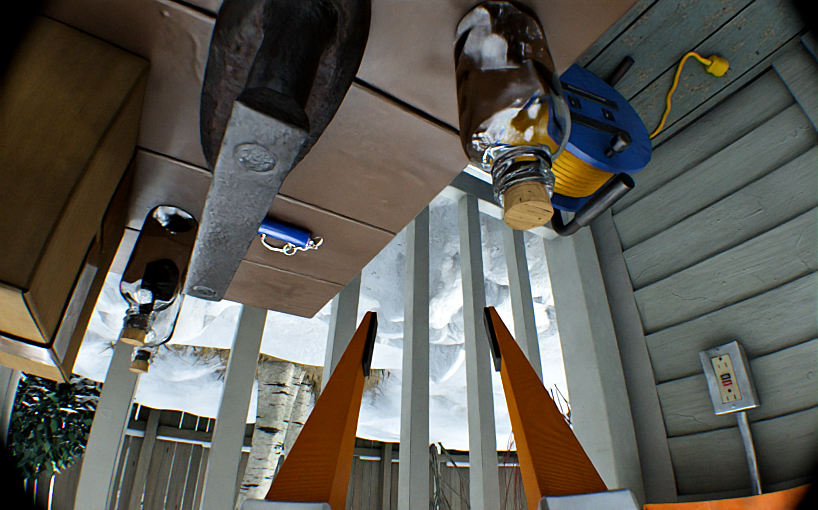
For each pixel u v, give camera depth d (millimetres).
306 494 92
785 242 628
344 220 300
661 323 808
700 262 769
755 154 709
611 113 641
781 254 631
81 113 151
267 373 2466
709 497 617
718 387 634
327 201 281
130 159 227
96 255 218
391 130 224
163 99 203
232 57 157
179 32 170
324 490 93
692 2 607
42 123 139
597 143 582
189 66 186
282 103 101
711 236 757
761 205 681
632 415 796
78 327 238
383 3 162
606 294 938
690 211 813
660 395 759
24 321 140
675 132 873
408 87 199
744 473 587
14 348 174
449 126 224
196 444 3501
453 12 165
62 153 141
